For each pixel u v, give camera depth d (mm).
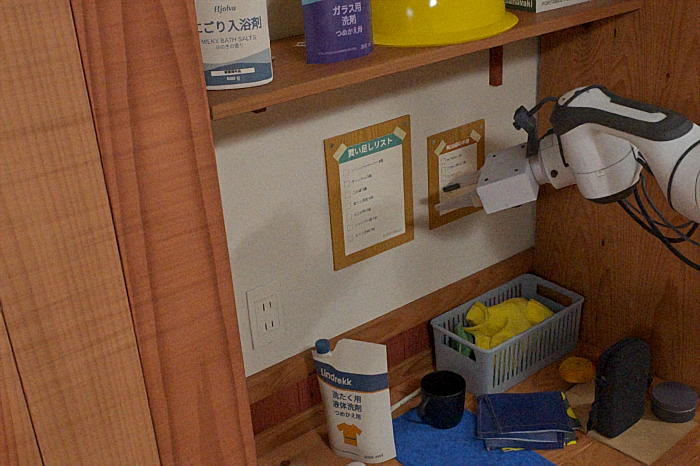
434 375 1707
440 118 1692
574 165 1327
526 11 1492
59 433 820
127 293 823
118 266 805
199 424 922
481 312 1834
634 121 1180
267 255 1530
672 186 1131
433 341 1873
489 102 1764
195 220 842
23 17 686
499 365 1750
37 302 766
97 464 857
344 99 1530
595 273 1854
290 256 1563
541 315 1835
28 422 796
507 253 1952
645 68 1601
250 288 1529
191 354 888
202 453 937
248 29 1112
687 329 1708
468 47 1320
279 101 1137
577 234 1861
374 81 1560
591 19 1481
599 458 1584
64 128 734
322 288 1635
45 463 821
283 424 1655
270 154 1468
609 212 1773
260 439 1629
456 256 1846
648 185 1676
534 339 1782
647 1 1555
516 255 1962
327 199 1576
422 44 1296
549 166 1422
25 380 782
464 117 1733
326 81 1174
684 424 1650
